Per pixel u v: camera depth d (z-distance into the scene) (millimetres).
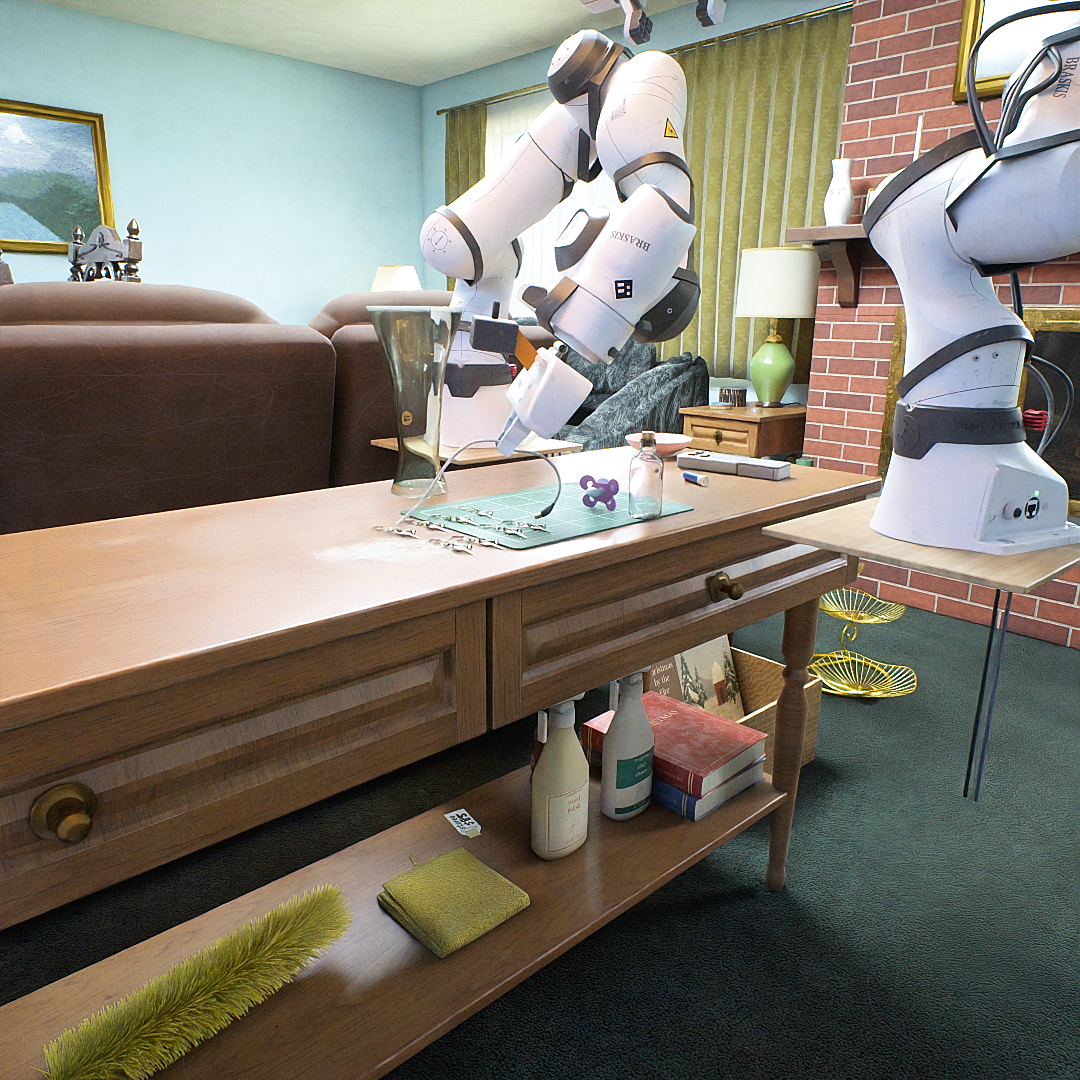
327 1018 962
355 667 716
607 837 1300
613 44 1147
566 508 1048
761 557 1138
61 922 1391
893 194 873
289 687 676
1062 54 820
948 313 839
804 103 3707
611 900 1161
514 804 1384
